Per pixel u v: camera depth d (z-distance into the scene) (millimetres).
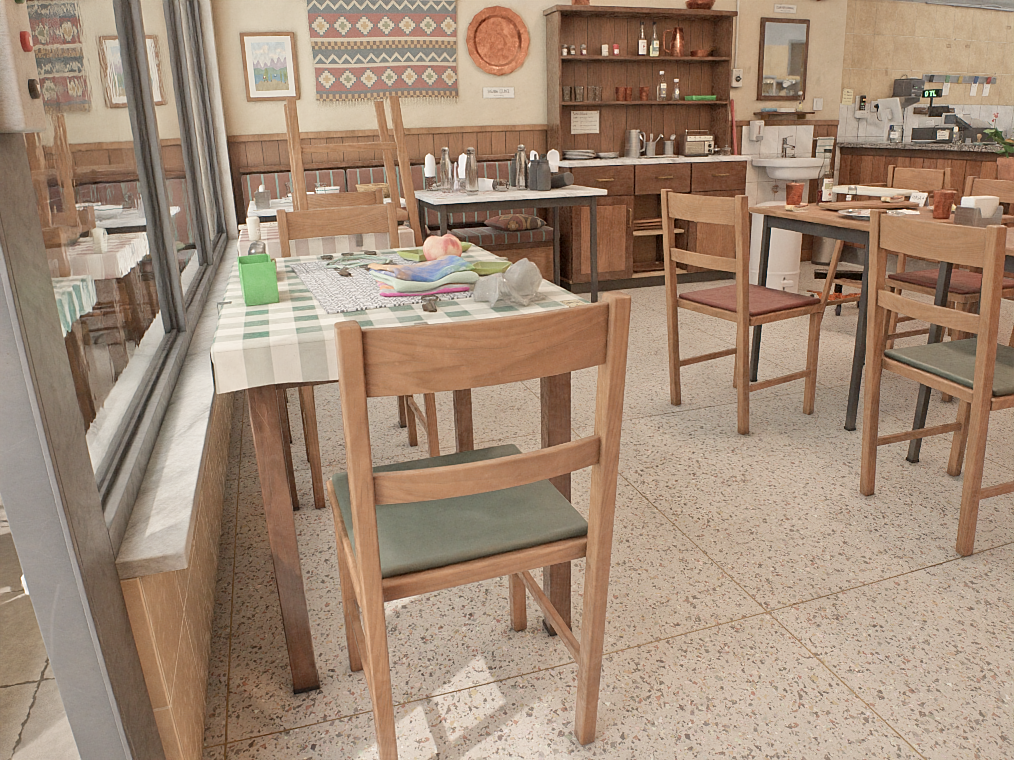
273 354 1220
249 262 1577
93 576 913
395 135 2614
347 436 925
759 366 3412
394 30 4549
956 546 1868
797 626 1628
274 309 1446
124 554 1050
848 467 2379
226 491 2356
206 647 1550
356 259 1972
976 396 1712
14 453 815
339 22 4439
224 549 2018
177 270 2061
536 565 1162
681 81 5216
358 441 931
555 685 1483
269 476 1326
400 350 902
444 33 4648
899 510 2099
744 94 5421
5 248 749
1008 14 5945
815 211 2809
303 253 2484
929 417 2756
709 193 5042
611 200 4838
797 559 1884
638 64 5084
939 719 1341
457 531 1189
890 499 2164
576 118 5061
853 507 2128
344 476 1394
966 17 5823
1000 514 2048
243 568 1925
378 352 899
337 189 4058
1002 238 1574
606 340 1011
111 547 1017
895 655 1518
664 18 5020
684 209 2579
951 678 1442
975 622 1604
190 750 1219
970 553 1855
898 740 1300
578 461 1065
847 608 1680
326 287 1619
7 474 819
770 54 5363
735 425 2750
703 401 3001
